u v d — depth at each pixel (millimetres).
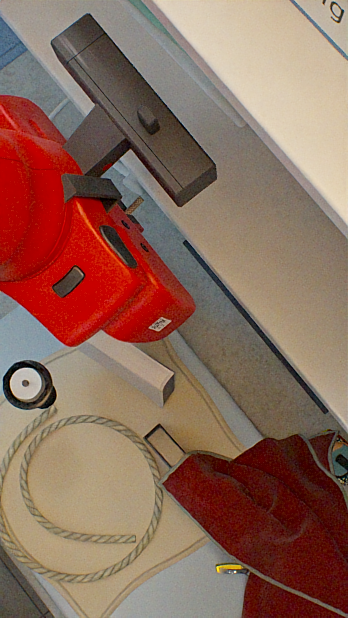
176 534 1120
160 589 1110
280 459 1133
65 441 1142
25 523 1124
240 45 449
